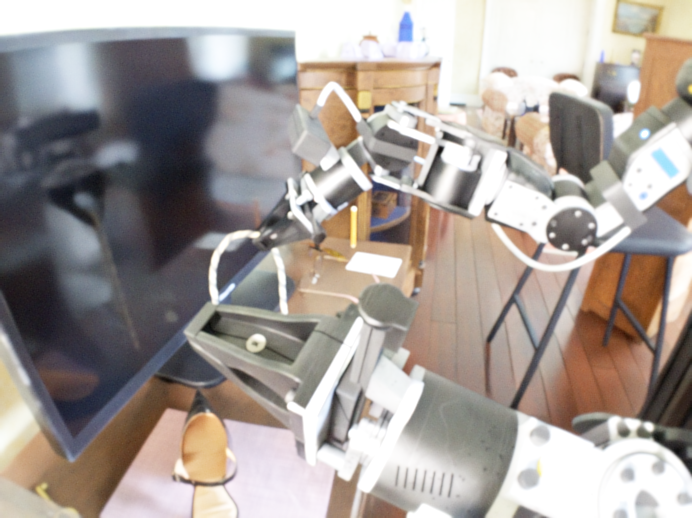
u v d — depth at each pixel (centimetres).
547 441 13.1
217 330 18.4
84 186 39.6
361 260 94.9
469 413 14.9
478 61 833.4
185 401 57.6
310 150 38.9
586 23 766.6
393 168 45.9
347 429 17.2
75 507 41.6
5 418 49.0
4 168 30.6
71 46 34.4
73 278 39.9
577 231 41.1
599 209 40.1
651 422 33.7
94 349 43.8
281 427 54.0
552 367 164.3
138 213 48.1
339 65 129.4
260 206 79.1
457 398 15.4
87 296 42.1
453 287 220.2
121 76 41.4
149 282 51.8
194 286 61.9
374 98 139.9
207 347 17.6
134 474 46.1
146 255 50.6
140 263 49.7
